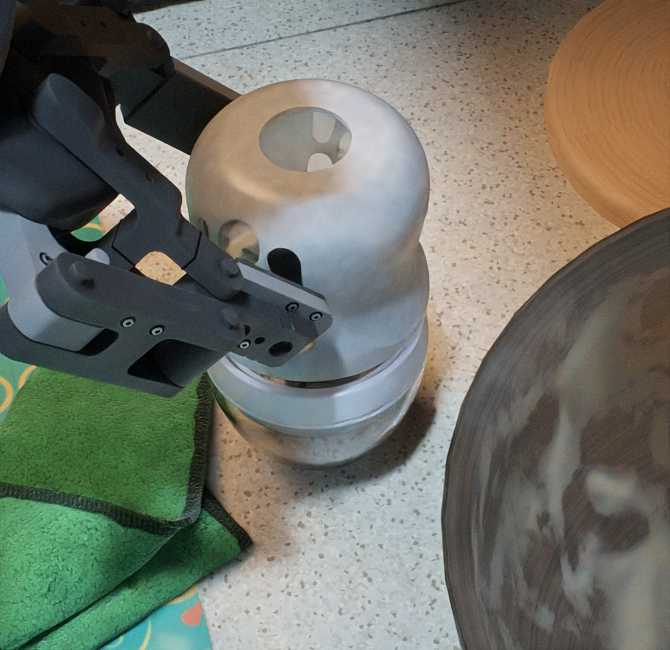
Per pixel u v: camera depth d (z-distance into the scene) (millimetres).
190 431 525
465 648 360
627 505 478
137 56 433
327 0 677
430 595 495
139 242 392
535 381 432
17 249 358
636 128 603
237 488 522
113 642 484
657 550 482
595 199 593
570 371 447
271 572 502
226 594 497
